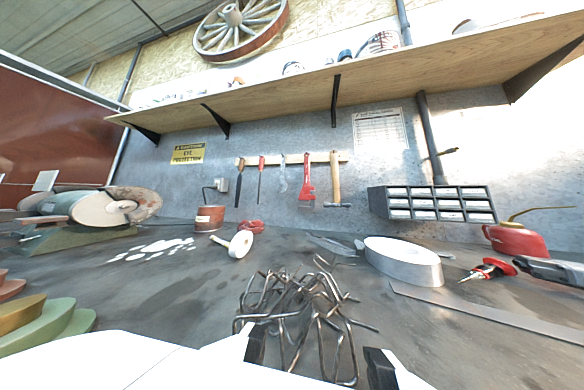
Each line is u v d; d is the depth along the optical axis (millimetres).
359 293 189
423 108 484
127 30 1246
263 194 614
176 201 746
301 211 551
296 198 568
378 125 544
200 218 470
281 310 157
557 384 100
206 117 705
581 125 391
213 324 142
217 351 53
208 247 337
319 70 425
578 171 373
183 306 163
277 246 349
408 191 346
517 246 307
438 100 508
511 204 393
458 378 103
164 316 150
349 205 453
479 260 290
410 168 482
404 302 174
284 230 499
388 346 124
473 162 438
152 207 415
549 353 120
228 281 210
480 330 140
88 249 316
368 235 453
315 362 111
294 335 132
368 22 675
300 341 117
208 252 309
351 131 571
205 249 325
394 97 539
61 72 1703
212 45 919
